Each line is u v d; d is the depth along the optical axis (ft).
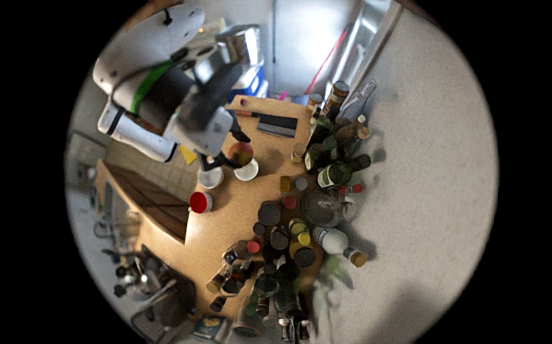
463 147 0.177
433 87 0.311
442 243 0.212
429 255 0.258
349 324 0.424
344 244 0.924
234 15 1.814
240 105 1.997
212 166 0.734
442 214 0.274
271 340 0.700
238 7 1.520
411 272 0.311
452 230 0.181
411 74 0.486
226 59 2.443
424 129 0.467
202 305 1.216
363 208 1.063
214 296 1.300
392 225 0.632
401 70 0.593
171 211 2.611
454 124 0.219
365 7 0.765
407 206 0.551
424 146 0.473
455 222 0.178
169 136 1.721
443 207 0.279
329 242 1.040
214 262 1.459
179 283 1.235
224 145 1.835
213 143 0.682
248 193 1.690
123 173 2.799
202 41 2.409
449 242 0.173
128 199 1.596
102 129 0.436
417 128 0.532
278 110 1.970
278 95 5.617
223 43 1.905
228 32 2.110
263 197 1.682
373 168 1.059
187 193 4.595
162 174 4.751
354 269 0.814
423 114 0.460
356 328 0.341
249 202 1.665
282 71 4.190
